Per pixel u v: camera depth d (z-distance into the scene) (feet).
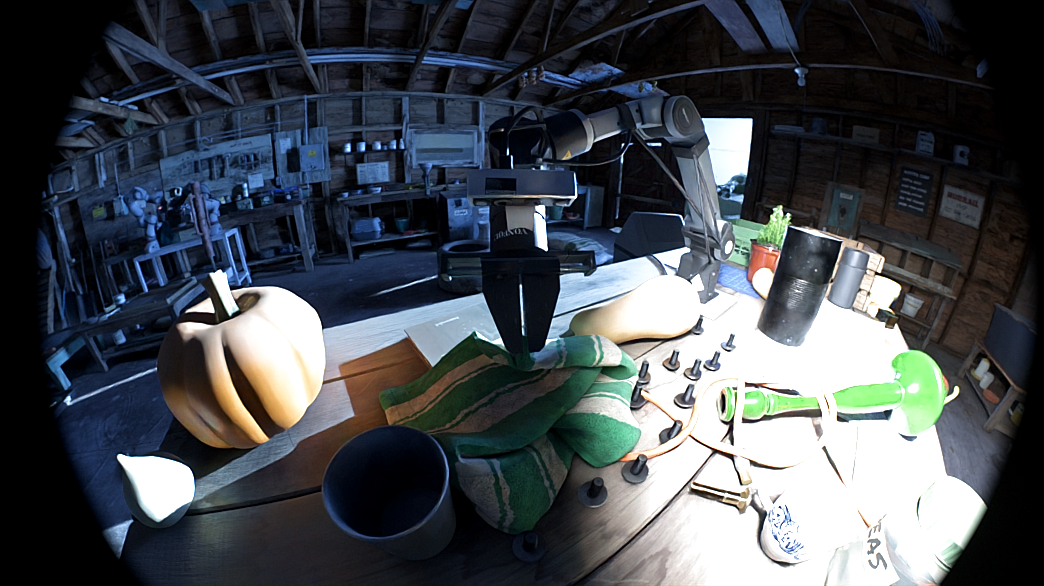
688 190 1.475
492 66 9.215
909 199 4.389
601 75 9.850
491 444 0.576
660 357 1.205
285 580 0.270
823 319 1.415
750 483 0.573
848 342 1.124
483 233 11.639
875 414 0.627
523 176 0.692
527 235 0.801
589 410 0.743
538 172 0.699
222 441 0.473
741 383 0.808
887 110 4.066
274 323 0.639
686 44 10.051
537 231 0.825
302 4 3.636
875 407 0.532
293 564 0.314
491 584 0.395
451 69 9.972
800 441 0.659
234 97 5.851
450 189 13.658
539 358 0.797
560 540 0.503
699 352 1.227
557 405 0.733
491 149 0.871
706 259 1.628
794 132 7.053
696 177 1.225
